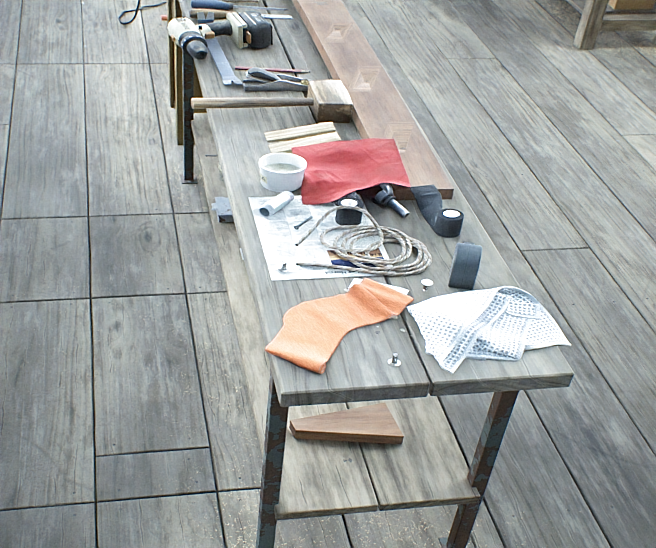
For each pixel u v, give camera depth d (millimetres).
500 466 2345
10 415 2384
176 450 2330
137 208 3194
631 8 4568
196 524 2145
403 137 2127
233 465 2293
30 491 2193
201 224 3141
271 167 1993
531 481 2312
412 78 4188
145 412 2420
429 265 1778
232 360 2601
